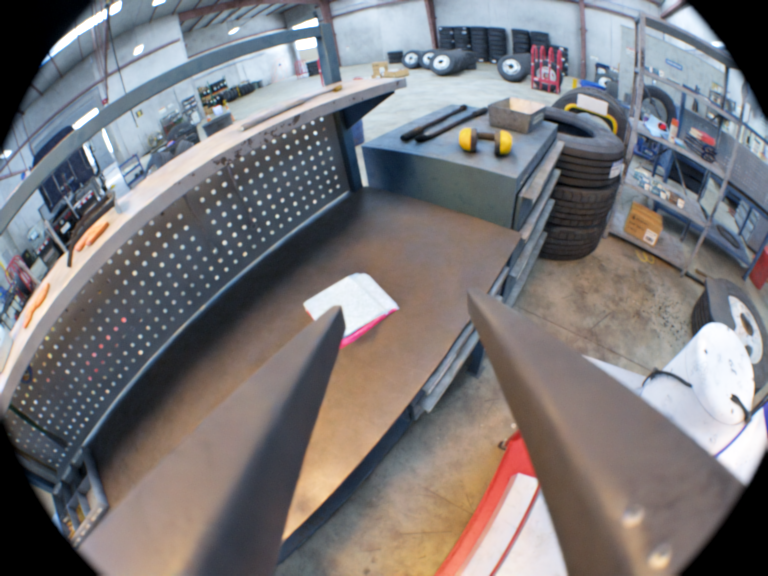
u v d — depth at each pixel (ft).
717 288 3.404
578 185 4.590
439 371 2.026
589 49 28.426
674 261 5.033
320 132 2.821
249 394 0.186
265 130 1.477
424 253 2.576
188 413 1.727
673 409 0.722
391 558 2.747
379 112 16.451
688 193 7.830
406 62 34.640
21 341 0.544
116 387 1.791
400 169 3.314
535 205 3.416
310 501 1.309
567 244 5.591
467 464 3.637
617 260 5.830
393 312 2.183
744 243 5.206
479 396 4.358
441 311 2.132
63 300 0.768
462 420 4.133
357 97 1.893
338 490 3.002
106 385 1.684
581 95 6.085
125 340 1.832
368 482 3.632
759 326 2.407
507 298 4.156
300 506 1.286
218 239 2.405
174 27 26.751
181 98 37.643
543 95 19.295
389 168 3.409
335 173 3.257
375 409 1.691
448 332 2.002
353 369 1.900
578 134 5.992
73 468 1.061
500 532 2.145
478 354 4.177
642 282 5.239
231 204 2.378
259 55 59.618
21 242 17.863
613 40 23.898
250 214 2.497
